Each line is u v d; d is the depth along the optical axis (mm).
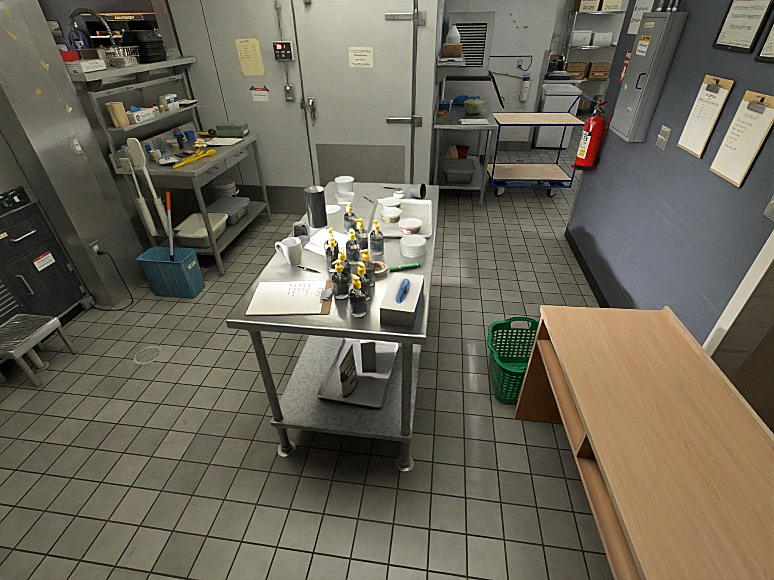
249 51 3495
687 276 1926
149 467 1918
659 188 2229
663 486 1045
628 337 1525
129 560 1589
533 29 5347
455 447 1983
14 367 2489
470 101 4273
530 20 5296
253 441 2028
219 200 3792
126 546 1631
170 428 2100
